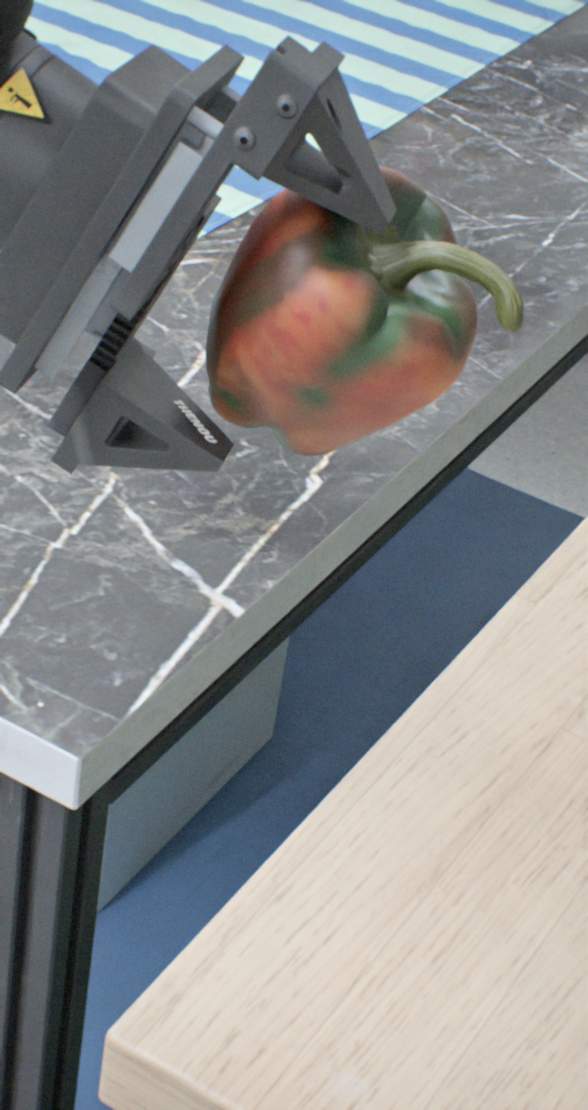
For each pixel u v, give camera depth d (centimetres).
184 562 95.7
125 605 92.2
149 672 88.5
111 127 54.5
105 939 156.0
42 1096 98.2
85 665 88.3
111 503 98.9
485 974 69.5
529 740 80.4
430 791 77.0
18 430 103.2
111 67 144.4
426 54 155.4
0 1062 98.3
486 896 72.7
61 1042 98.9
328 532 99.4
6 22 54.4
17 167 55.8
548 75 155.5
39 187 55.6
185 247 58.8
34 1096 98.1
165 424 60.3
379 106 145.4
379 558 204.1
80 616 91.1
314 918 70.6
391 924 70.9
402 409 59.0
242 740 172.0
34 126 55.7
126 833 156.7
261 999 67.2
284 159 54.4
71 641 89.5
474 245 128.7
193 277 119.8
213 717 163.5
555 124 147.5
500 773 78.5
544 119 148.0
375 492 103.1
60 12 152.0
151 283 55.8
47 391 106.8
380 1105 64.2
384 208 56.6
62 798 85.0
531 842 75.4
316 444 60.5
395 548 205.9
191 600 93.3
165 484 101.0
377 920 71.0
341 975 68.6
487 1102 64.9
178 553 96.2
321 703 183.6
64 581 93.1
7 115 55.7
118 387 60.4
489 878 73.5
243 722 170.4
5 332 57.7
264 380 58.1
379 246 58.4
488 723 80.9
